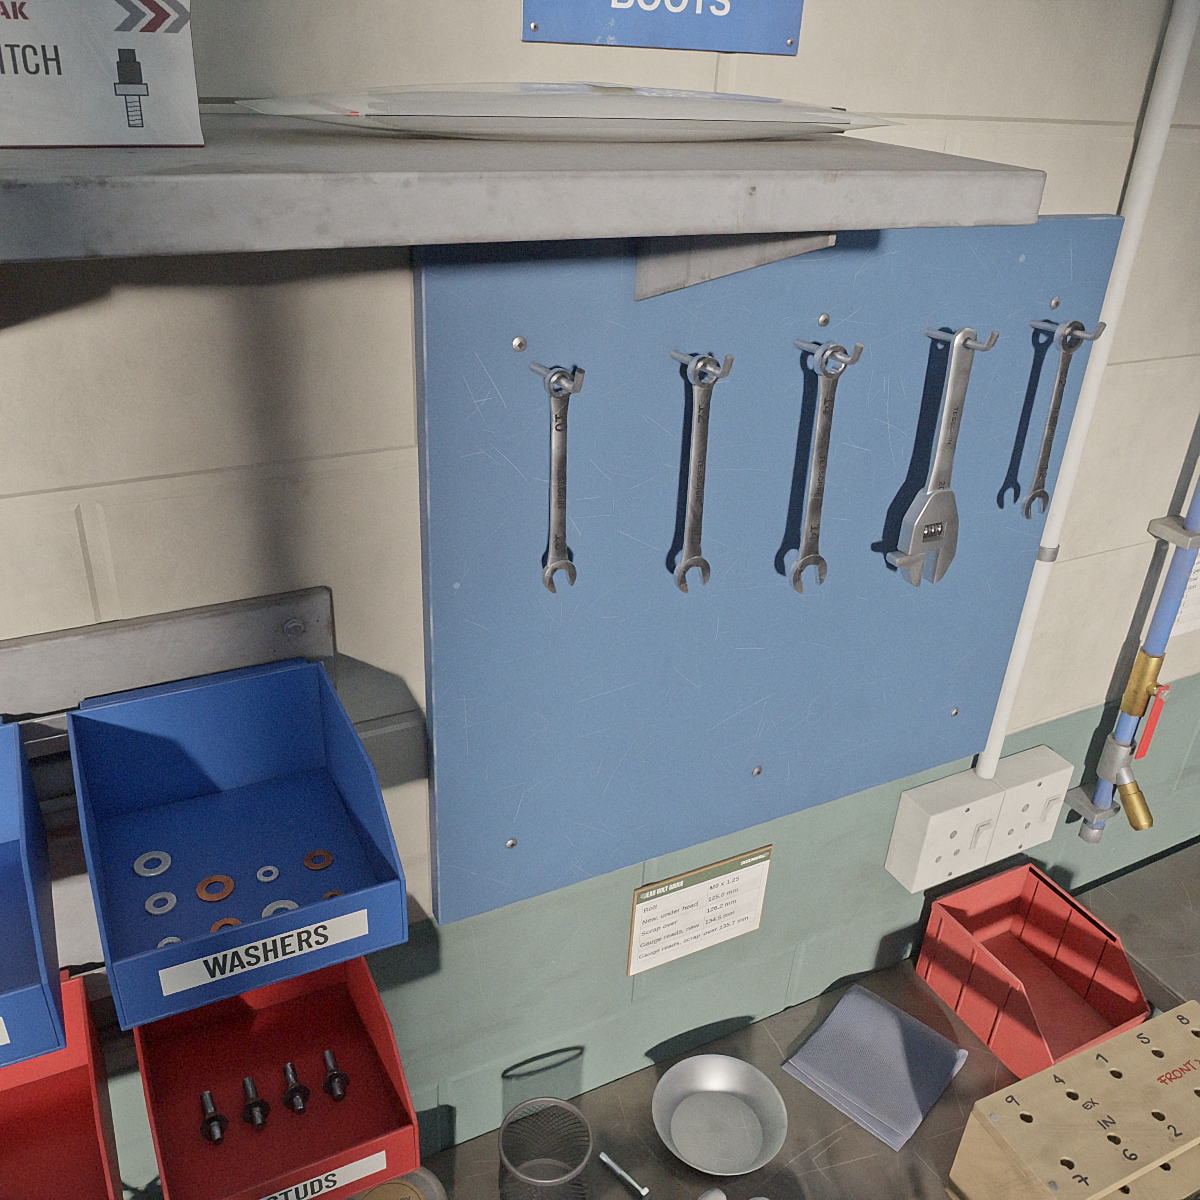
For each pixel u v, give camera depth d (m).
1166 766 1.348
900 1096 1.079
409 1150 0.676
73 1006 0.710
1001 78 0.760
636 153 0.463
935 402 0.830
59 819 0.649
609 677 0.799
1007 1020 1.110
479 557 0.700
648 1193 0.970
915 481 0.858
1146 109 0.841
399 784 0.792
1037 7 0.747
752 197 0.434
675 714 0.849
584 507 0.721
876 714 0.969
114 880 0.616
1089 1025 1.172
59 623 0.623
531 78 0.609
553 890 0.875
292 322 0.608
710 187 0.424
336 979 0.810
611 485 0.723
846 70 0.700
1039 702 1.144
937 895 1.223
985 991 1.133
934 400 0.828
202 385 0.600
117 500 0.608
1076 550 1.054
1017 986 1.086
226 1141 0.694
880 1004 1.162
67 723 0.611
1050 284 0.831
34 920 0.506
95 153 0.375
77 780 0.567
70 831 0.670
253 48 0.538
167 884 0.616
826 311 0.742
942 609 0.947
